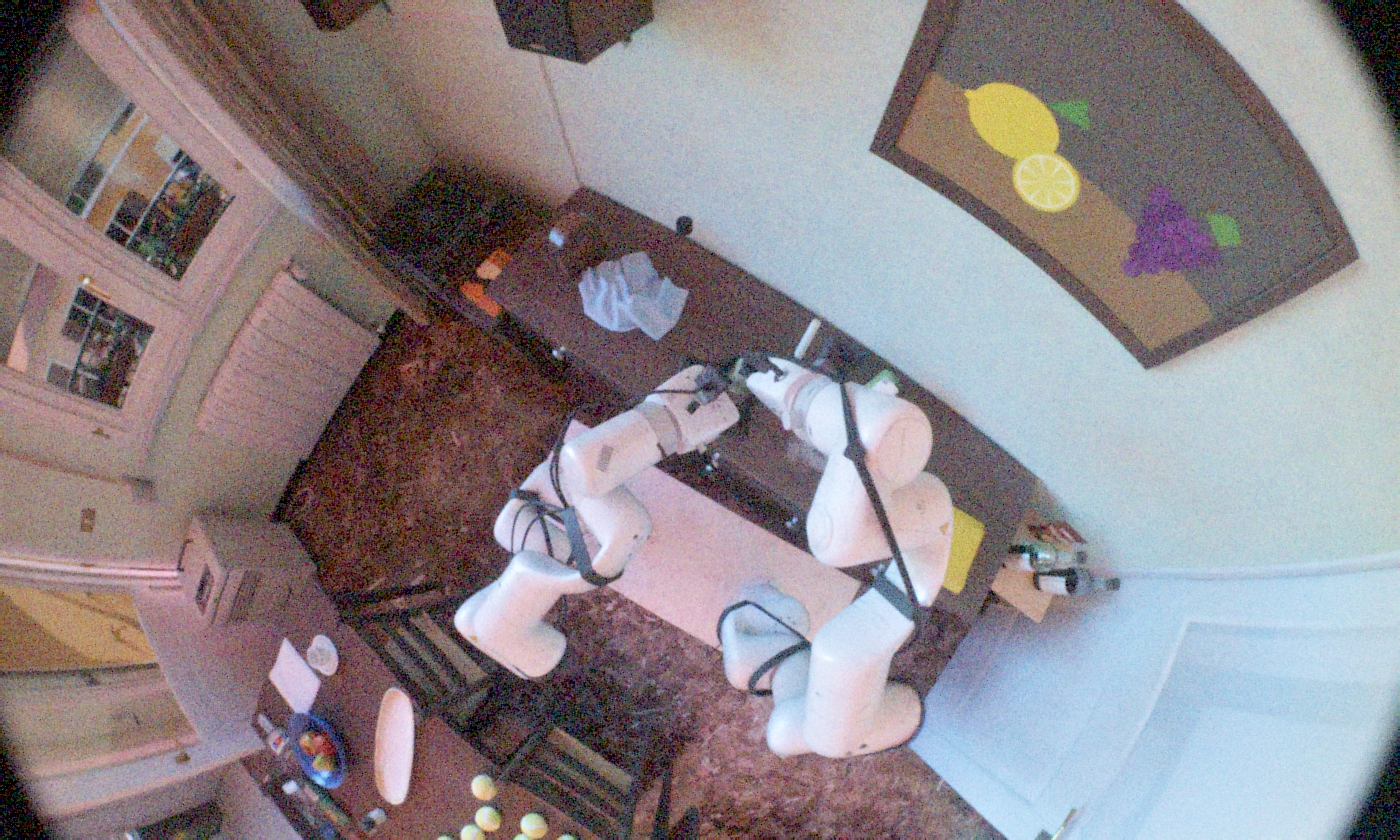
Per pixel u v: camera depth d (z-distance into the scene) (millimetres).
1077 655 981
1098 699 800
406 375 1893
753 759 1534
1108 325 474
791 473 959
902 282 765
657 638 1650
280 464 1622
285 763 823
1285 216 144
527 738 1549
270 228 1050
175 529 1073
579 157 1024
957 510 926
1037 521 1066
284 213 1072
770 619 781
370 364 1910
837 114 533
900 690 420
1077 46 227
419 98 1119
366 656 929
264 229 1008
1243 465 399
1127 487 713
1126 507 761
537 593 547
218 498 1296
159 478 941
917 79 391
